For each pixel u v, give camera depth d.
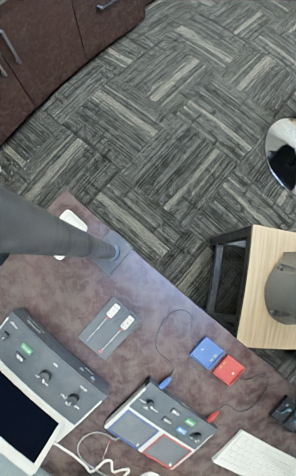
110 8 1.118
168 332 0.577
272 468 0.507
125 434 0.513
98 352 0.565
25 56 0.983
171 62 1.471
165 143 1.403
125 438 0.512
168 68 1.465
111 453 0.537
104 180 1.379
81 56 1.287
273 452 0.518
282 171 1.365
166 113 1.425
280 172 1.367
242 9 1.552
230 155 1.396
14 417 0.416
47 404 0.497
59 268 0.594
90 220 0.606
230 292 1.311
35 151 1.401
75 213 0.608
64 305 0.584
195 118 1.422
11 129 1.292
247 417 0.548
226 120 1.422
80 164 1.390
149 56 1.477
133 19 1.333
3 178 1.384
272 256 0.792
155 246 1.339
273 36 1.518
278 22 1.542
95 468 0.527
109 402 0.556
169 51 1.483
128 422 0.517
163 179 1.379
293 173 1.357
